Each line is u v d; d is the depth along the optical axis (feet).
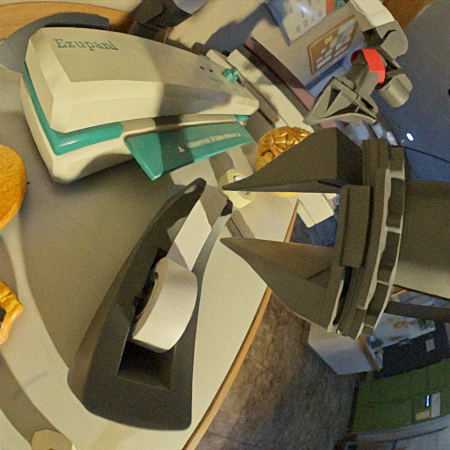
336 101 0.812
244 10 1.370
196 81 0.556
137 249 0.363
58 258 0.325
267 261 0.305
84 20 0.346
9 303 0.183
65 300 0.299
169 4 0.635
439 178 8.647
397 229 0.165
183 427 0.169
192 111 0.609
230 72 0.835
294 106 1.325
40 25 0.208
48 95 0.209
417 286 0.178
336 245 0.205
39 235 0.308
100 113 0.309
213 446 2.071
